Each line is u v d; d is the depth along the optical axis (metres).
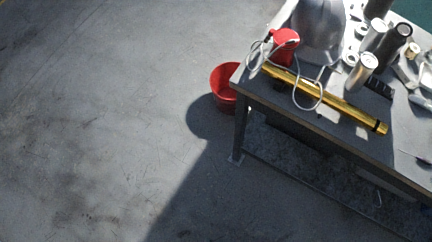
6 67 2.046
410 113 0.894
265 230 1.556
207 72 1.979
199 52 2.051
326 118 0.884
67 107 1.875
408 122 0.879
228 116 1.843
